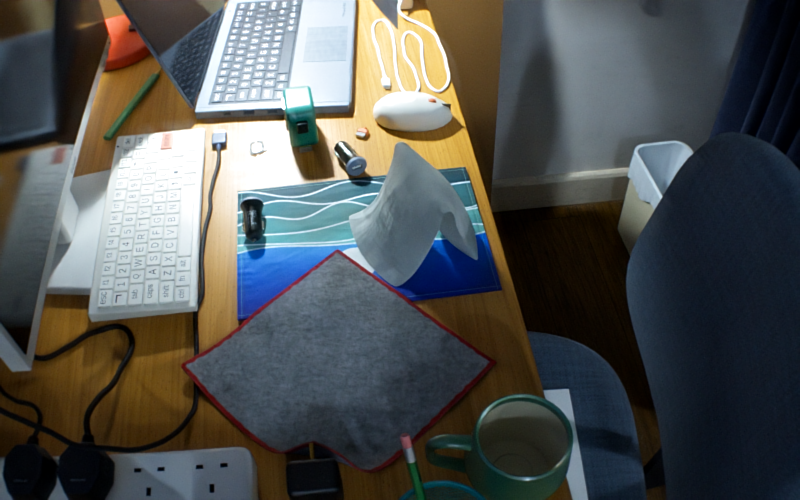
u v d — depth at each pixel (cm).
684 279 76.0
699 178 71.9
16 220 58.9
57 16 71.4
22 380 69.8
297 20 110.7
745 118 161.9
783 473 50.6
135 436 66.0
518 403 60.2
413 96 93.8
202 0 105.2
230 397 68.8
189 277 75.6
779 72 142.6
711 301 70.6
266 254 80.6
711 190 69.7
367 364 71.1
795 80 138.0
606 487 88.9
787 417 52.2
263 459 64.6
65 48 73.9
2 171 56.6
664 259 80.4
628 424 95.5
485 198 86.3
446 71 103.3
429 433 66.3
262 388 69.5
